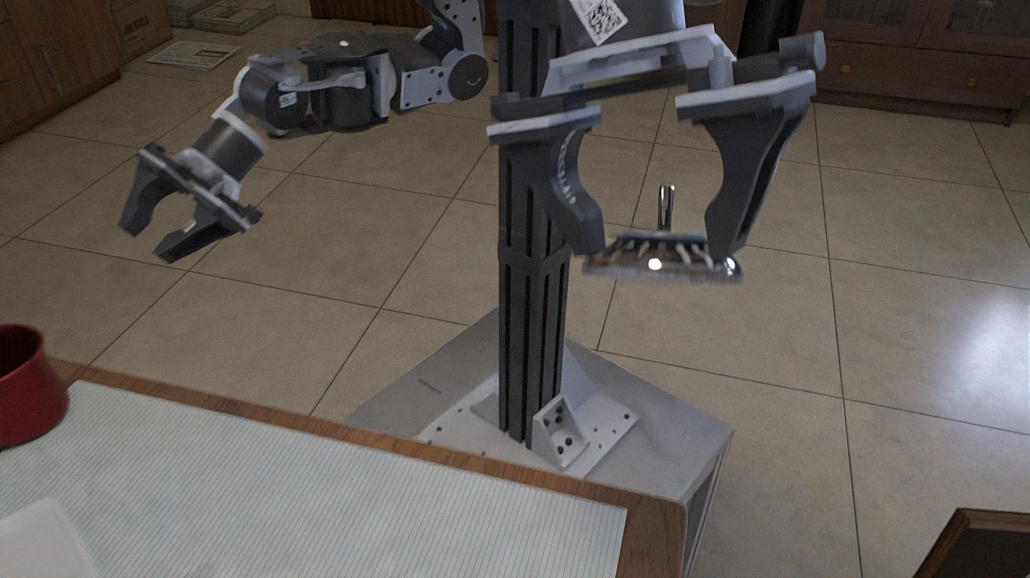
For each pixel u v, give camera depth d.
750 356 1.869
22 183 2.490
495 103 0.400
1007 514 1.244
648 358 1.859
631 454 1.023
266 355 1.849
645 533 0.610
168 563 0.583
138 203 0.724
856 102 3.042
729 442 1.071
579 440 1.014
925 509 1.518
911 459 1.619
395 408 1.085
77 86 2.907
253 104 0.733
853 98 3.036
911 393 1.775
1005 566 1.278
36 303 1.998
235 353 1.854
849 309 2.022
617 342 1.904
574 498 0.635
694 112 0.305
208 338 1.896
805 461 1.610
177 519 0.614
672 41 0.319
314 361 1.835
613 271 0.339
